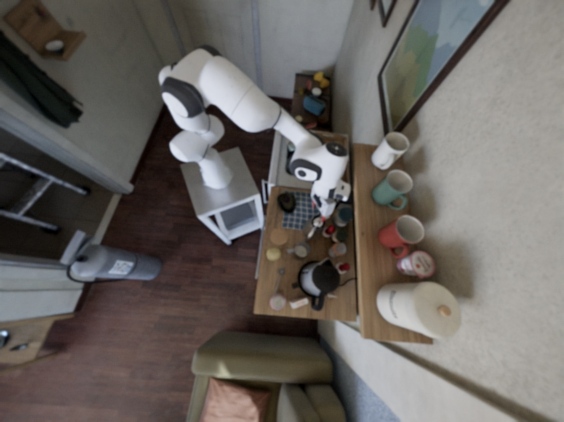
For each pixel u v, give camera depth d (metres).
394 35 0.857
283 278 0.929
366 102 1.099
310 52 1.984
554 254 0.292
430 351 0.494
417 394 0.494
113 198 1.900
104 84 1.559
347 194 0.649
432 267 0.487
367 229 0.585
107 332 1.511
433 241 0.521
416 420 0.489
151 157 2.099
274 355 1.052
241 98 0.463
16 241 1.700
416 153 0.628
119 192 1.909
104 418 1.335
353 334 0.902
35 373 1.394
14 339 1.334
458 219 0.455
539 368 0.295
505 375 0.335
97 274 1.142
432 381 0.455
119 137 1.749
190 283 1.680
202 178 1.128
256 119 0.498
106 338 1.497
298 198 1.087
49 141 1.240
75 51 1.332
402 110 0.720
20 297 1.170
